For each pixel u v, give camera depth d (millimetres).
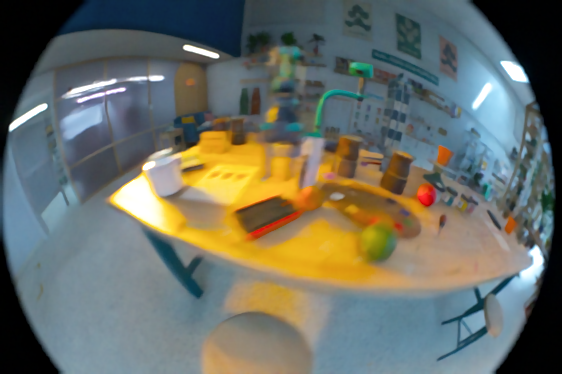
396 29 1544
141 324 508
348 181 462
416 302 687
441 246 228
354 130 3575
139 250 957
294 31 2446
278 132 247
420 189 364
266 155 281
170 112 4508
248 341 314
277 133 248
